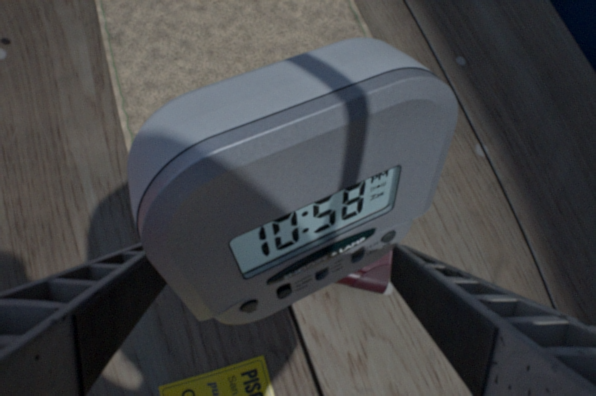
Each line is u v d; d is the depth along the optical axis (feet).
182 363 0.759
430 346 0.828
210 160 0.218
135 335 0.762
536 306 0.257
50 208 0.807
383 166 0.307
